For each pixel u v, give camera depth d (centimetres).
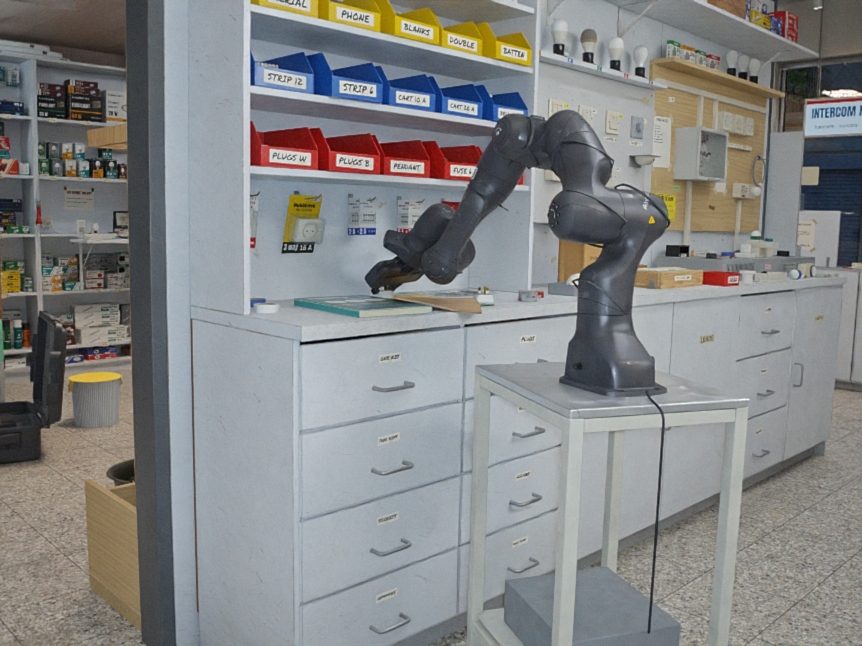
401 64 231.7
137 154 190.5
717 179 346.1
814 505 325.8
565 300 230.9
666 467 280.1
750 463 332.0
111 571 226.7
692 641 216.7
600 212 153.9
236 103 176.0
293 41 203.6
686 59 335.7
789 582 253.8
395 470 184.1
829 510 320.0
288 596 175.4
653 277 280.7
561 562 142.3
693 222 364.2
